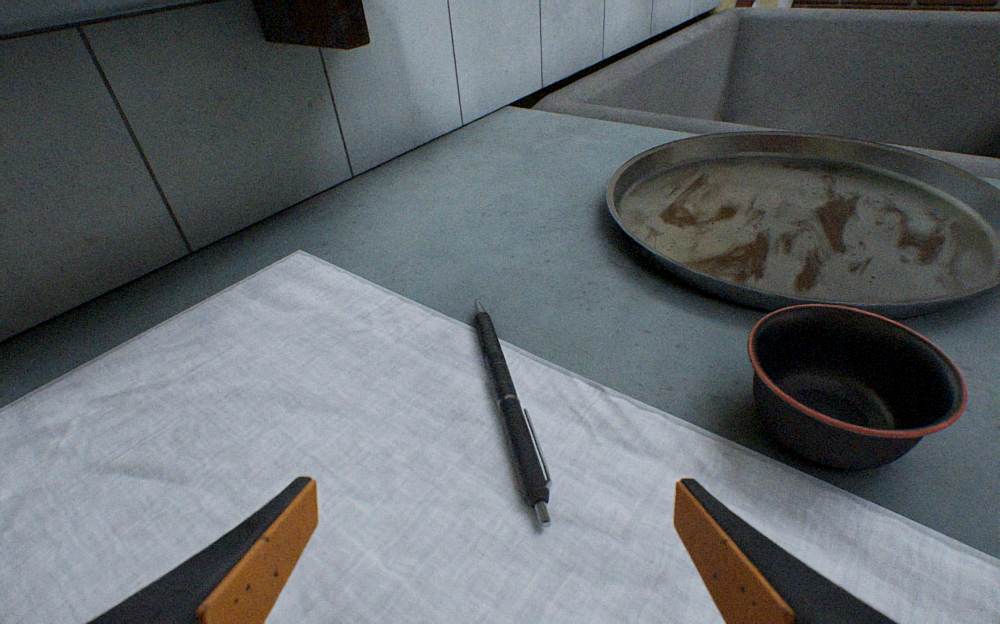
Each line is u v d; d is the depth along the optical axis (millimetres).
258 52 373
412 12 465
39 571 194
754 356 201
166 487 220
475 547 188
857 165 407
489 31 547
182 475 224
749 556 89
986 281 284
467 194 427
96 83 308
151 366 283
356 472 217
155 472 226
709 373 248
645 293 302
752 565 87
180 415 252
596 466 211
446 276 333
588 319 287
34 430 252
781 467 204
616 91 690
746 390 238
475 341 278
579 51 689
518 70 604
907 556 174
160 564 193
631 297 300
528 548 186
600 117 564
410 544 190
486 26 541
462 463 217
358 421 240
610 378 250
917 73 856
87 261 333
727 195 387
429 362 268
